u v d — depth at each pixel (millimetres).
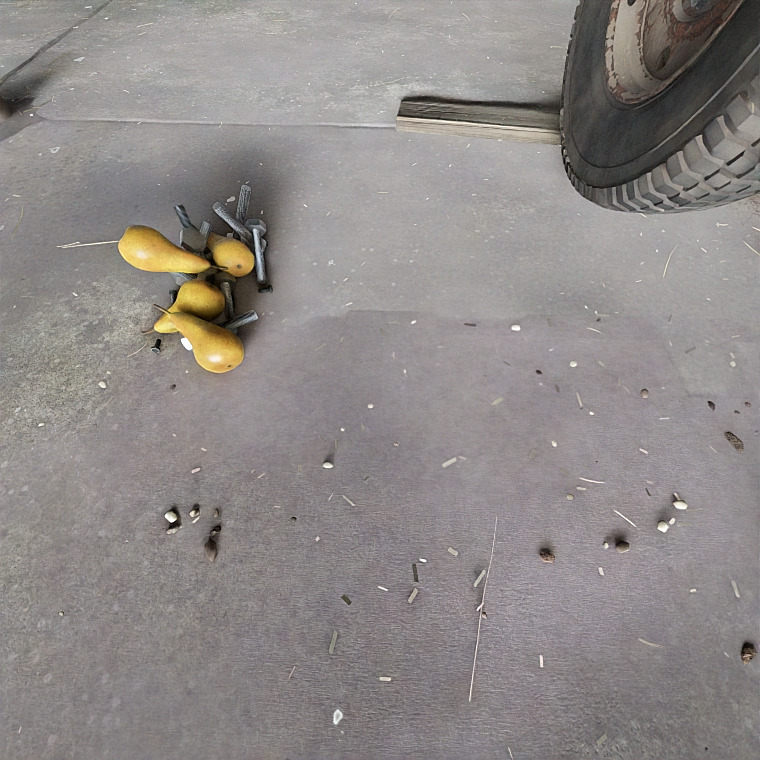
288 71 1191
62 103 1064
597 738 361
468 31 1393
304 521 465
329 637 402
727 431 534
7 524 462
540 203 823
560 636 404
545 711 371
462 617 413
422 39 1347
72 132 977
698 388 572
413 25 1425
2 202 814
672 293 679
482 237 760
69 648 396
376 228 773
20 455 509
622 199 646
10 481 490
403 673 386
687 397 563
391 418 542
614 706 374
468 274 702
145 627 406
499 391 567
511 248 743
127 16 1460
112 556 443
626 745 359
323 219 788
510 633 405
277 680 383
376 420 540
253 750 355
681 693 380
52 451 513
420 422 538
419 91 1119
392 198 830
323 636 403
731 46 440
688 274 706
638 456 513
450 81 1158
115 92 1104
